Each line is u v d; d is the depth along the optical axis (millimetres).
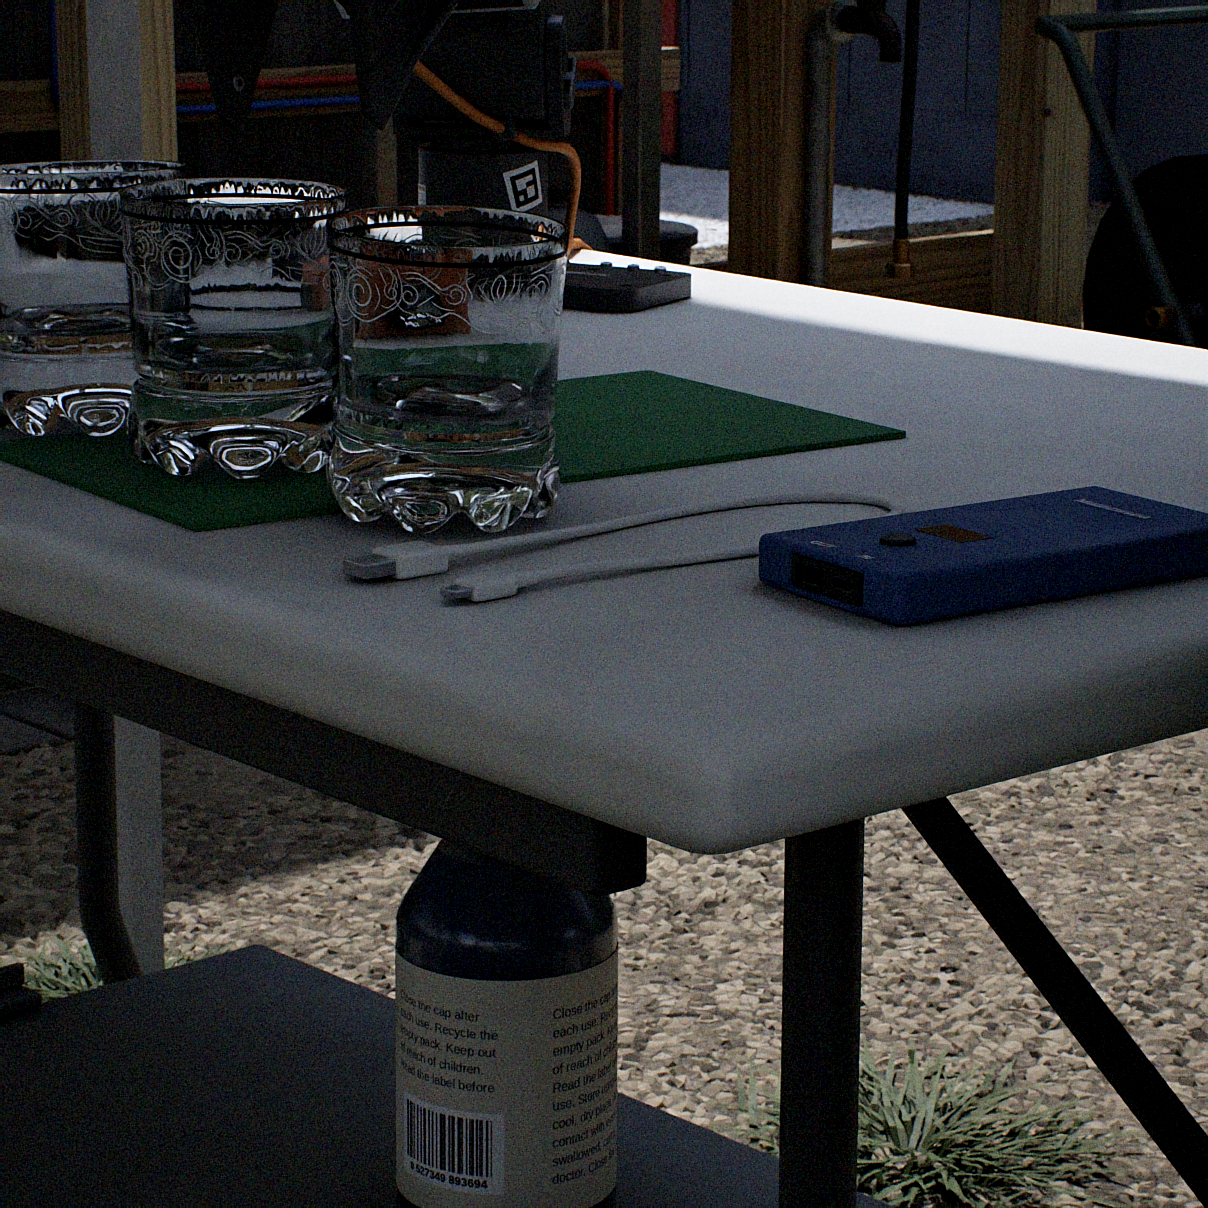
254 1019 1784
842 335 1520
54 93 6294
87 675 1129
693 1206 1554
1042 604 1019
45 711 3686
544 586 1038
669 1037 2745
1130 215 4148
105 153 2230
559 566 1064
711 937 2976
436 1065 1467
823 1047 1056
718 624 992
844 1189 1069
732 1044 2728
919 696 919
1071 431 1295
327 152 6846
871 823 3325
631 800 884
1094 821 3321
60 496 1162
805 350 1479
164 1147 1618
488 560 1072
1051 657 957
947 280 4533
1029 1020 2799
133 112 2230
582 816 938
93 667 1125
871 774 899
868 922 3031
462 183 1610
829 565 1011
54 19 6262
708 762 867
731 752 870
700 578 1050
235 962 1885
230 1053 1737
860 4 3850
